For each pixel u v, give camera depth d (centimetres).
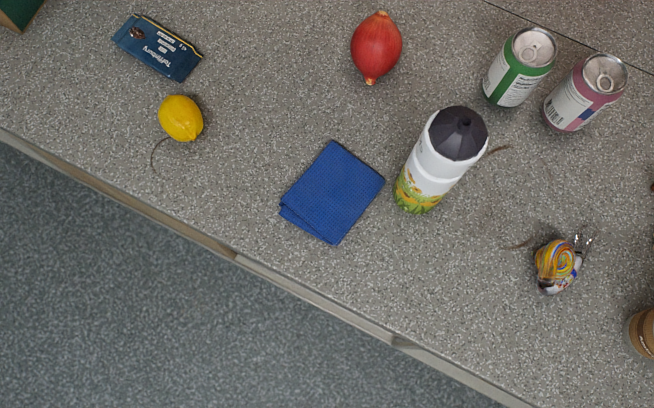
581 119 64.9
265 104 70.7
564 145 70.1
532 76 61.5
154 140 68.9
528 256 65.9
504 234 66.6
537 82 63.3
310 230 65.3
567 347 63.0
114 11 74.0
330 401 146.2
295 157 68.7
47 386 145.5
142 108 70.1
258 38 73.3
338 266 65.0
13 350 147.9
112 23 73.5
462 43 73.9
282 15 74.4
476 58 73.3
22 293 152.1
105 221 158.4
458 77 72.4
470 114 47.9
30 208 159.0
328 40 73.5
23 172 162.0
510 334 63.3
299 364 148.7
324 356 149.4
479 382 137.3
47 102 70.0
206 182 67.5
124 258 155.6
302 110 70.6
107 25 73.4
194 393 145.9
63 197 160.1
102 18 73.6
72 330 149.7
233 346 149.6
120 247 156.4
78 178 148.3
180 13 74.1
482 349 62.8
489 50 73.7
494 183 68.4
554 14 75.5
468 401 147.1
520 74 61.6
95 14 73.8
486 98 70.0
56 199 159.9
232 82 71.4
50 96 70.3
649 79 73.0
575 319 64.0
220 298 153.1
